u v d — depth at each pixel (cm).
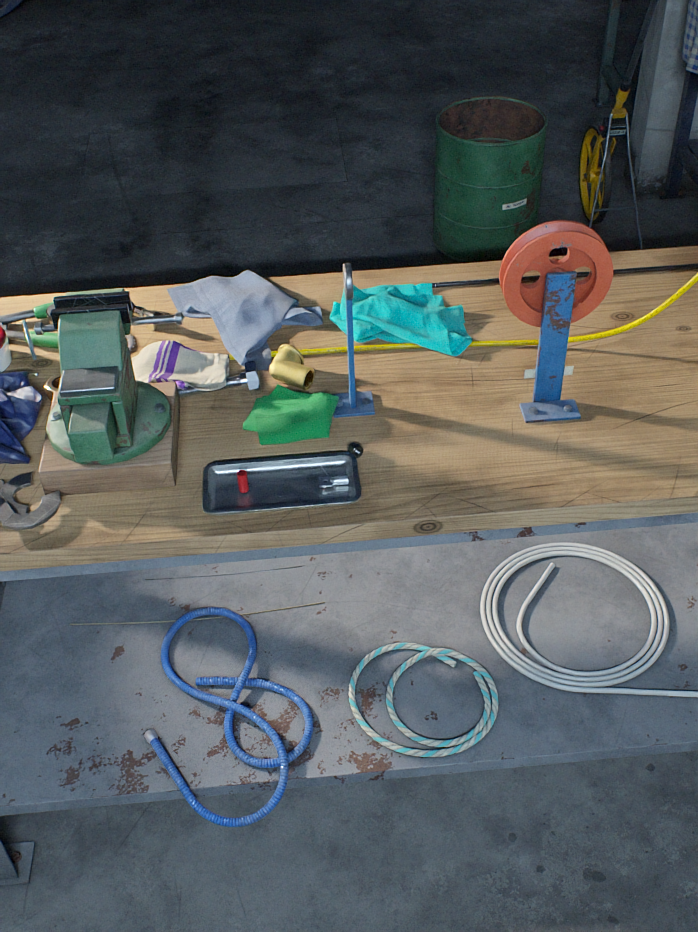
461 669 192.8
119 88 452.3
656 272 175.4
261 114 428.2
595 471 140.3
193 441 147.5
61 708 189.4
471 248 334.3
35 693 192.0
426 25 494.6
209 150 405.7
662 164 361.8
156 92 447.9
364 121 420.1
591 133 345.2
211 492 138.8
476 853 191.8
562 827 194.9
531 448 144.1
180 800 201.6
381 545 140.4
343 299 169.5
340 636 199.3
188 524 135.5
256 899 186.8
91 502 139.1
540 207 364.8
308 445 146.1
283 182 384.5
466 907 184.5
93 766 180.4
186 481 141.5
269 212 368.5
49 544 133.7
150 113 432.5
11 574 138.1
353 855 192.3
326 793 201.7
